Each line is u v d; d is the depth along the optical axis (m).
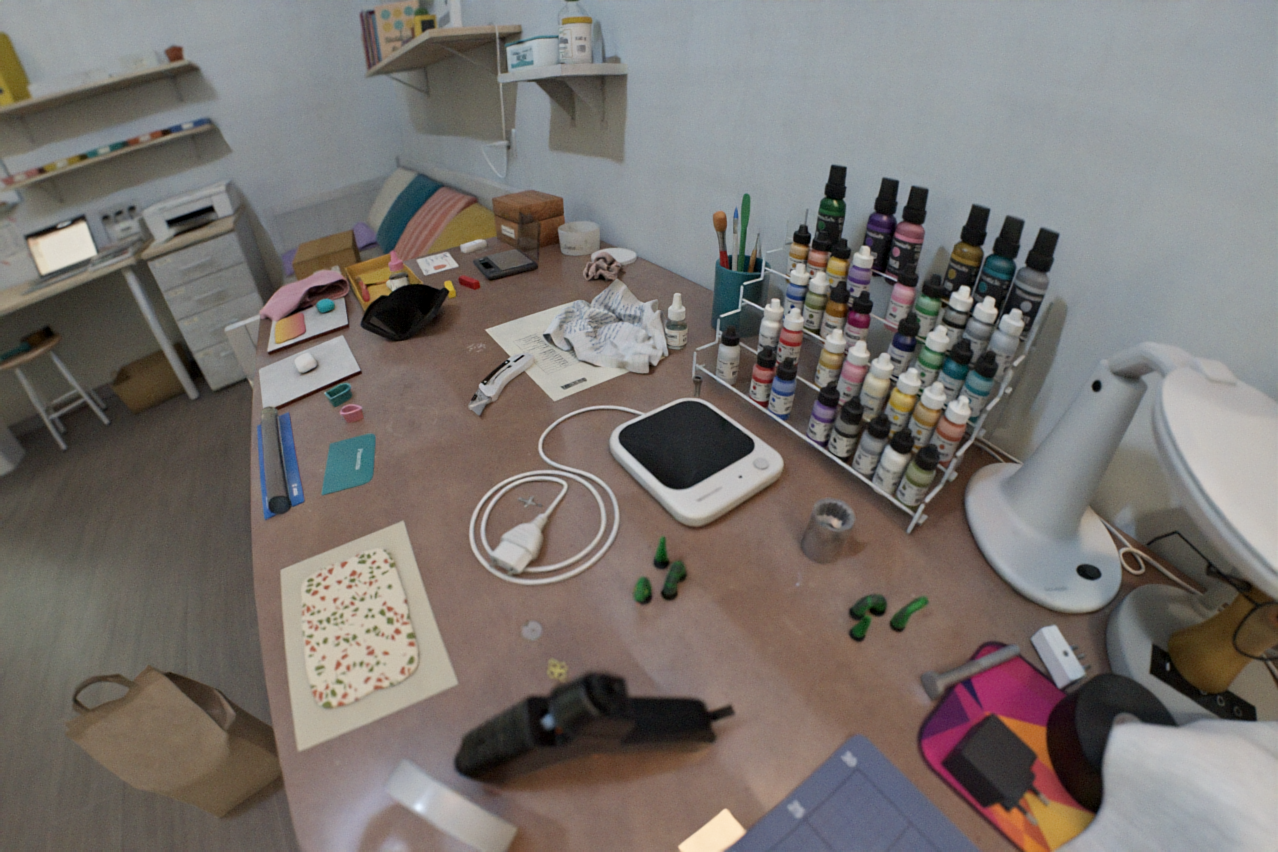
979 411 0.398
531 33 0.961
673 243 0.884
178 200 1.576
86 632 0.948
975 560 0.386
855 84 0.477
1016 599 0.350
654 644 0.341
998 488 0.426
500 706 0.301
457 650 0.333
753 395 0.538
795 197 0.624
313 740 0.267
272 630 0.330
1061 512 0.359
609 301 0.711
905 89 0.434
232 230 1.670
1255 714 0.212
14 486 1.389
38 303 1.549
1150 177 0.285
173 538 1.255
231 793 0.677
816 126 0.546
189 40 1.476
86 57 1.241
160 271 1.533
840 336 0.464
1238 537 0.153
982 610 0.346
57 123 1.288
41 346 1.418
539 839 0.235
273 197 2.125
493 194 1.396
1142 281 0.323
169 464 1.539
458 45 1.108
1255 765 0.140
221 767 0.640
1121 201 0.313
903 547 0.403
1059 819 0.214
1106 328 0.366
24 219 1.362
